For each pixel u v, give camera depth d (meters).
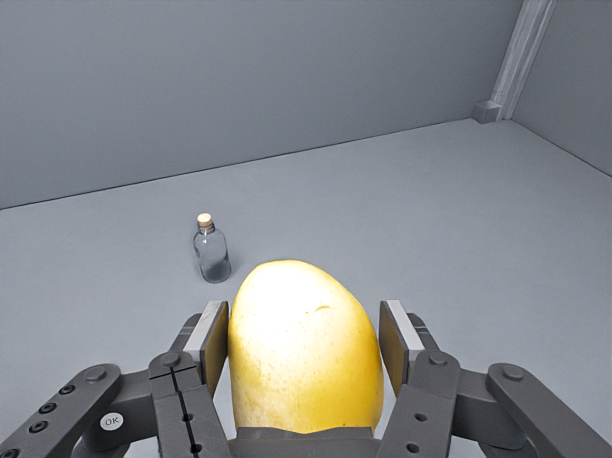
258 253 0.547
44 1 0.479
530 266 0.528
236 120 0.668
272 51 0.615
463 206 0.627
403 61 0.713
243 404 0.137
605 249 0.553
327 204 0.631
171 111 0.618
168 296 0.490
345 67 0.678
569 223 0.595
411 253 0.547
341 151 0.756
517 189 0.661
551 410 0.091
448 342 0.441
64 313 0.471
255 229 0.585
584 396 0.395
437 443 0.076
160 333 0.450
